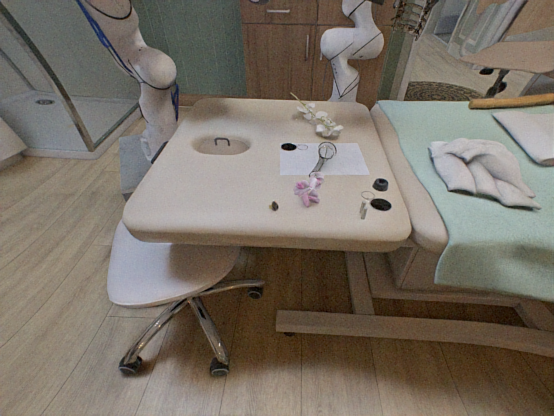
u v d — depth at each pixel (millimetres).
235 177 770
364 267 1234
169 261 818
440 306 1197
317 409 930
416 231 674
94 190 1724
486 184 703
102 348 1064
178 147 877
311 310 1174
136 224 656
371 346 1075
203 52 2310
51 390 987
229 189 732
